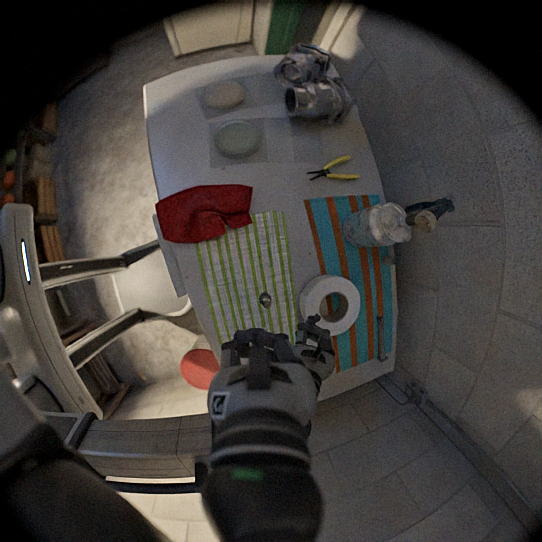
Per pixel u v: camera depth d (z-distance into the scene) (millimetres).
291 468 65
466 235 276
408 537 222
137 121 574
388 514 317
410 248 491
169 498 473
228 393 113
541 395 125
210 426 205
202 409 1003
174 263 399
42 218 497
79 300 992
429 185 311
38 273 164
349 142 329
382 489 403
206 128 264
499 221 176
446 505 248
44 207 517
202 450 170
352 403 801
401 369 735
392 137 315
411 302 574
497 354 261
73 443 112
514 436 180
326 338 266
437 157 236
